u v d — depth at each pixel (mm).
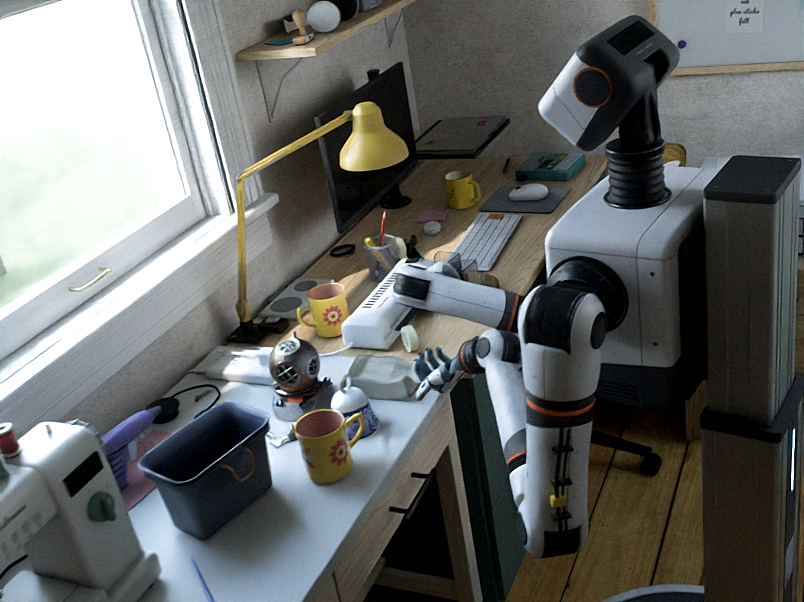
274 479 1660
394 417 1775
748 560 1421
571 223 1293
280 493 1621
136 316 1918
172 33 2047
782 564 1438
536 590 2355
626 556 2410
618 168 1293
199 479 1474
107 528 1388
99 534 1373
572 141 1249
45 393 1707
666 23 2690
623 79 1175
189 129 2140
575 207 1340
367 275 2408
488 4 2883
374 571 2230
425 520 2207
